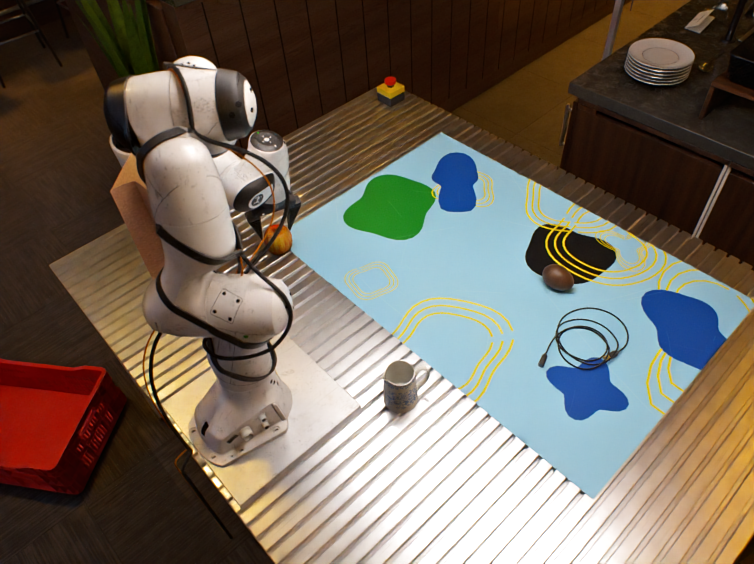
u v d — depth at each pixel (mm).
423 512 1094
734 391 1232
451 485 1125
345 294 1462
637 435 1167
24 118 3734
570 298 1410
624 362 1282
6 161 3424
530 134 3276
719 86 1634
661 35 2076
